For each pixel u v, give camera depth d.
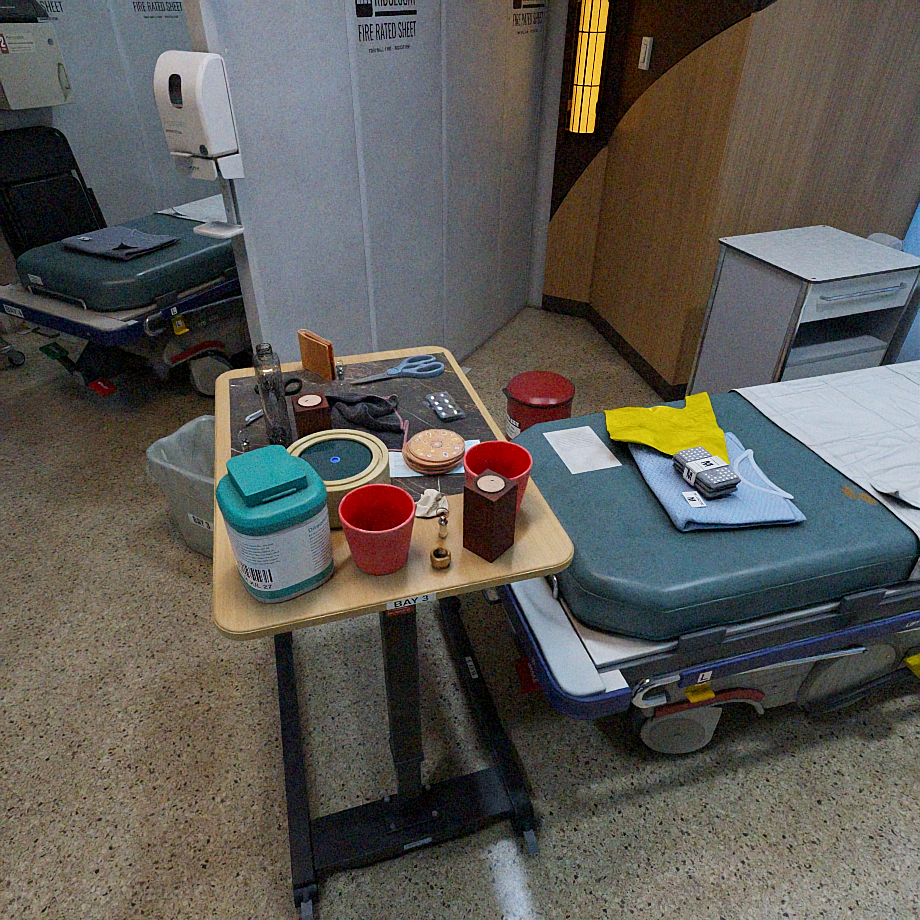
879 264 2.023
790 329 2.026
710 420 1.690
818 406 1.752
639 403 3.070
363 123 2.198
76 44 3.565
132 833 1.505
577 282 3.776
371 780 1.599
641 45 2.943
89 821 1.527
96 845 1.486
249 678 1.834
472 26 2.637
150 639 1.944
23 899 1.404
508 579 0.947
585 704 1.186
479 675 1.751
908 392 1.813
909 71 2.482
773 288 2.068
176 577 2.148
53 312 2.567
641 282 3.161
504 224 3.416
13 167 3.391
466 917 1.370
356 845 1.407
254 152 1.822
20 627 1.983
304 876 1.360
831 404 1.760
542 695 1.791
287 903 1.390
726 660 1.247
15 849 1.482
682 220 2.759
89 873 1.440
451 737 1.690
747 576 1.257
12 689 1.811
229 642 1.935
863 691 1.598
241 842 1.487
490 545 0.942
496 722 1.640
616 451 1.585
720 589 1.243
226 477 0.874
